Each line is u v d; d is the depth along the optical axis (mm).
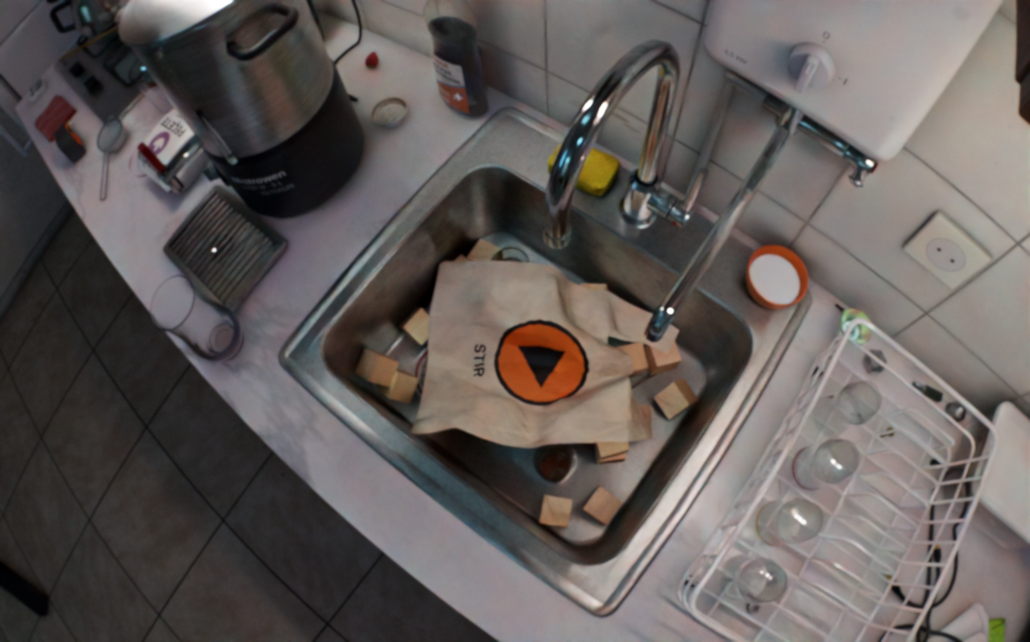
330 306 745
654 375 878
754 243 765
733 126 615
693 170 732
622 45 617
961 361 628
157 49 434
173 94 519
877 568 612
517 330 831
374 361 803
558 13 631
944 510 630
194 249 783
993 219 437
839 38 344
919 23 283
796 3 344
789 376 702
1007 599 573
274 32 479
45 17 931
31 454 1562
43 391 1647
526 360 849
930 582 592
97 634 1349
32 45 947
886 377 696
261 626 1401
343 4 892
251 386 713
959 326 587
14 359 1696
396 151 828
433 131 839
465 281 865
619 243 782
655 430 854
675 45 566
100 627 1360
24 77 983
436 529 652
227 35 468
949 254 510
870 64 342
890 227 562
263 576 1453
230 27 463
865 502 643
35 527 1466
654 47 434
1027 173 366
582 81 720
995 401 624
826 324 724
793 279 713
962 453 654
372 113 839
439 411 777
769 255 724
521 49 737
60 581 1404
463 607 620
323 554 1479
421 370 879
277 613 1417
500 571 634
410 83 876
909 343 688
